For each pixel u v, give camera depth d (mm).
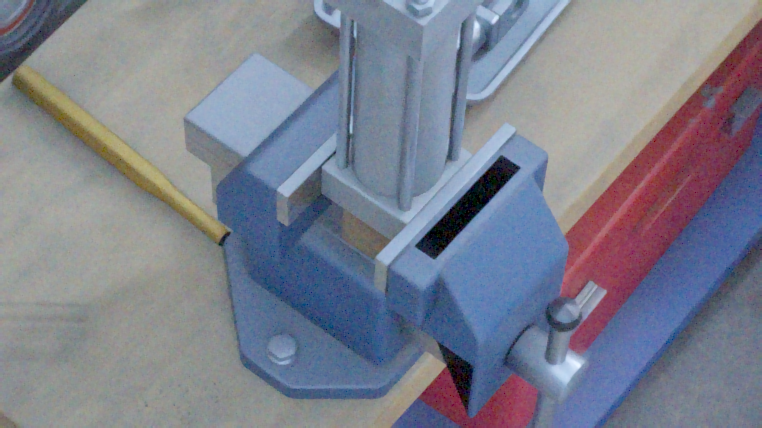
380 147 1204
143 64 1514
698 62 1534
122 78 1507
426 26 1086
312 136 1264
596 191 1491
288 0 1552
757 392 2420
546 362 1289
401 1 1091
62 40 1524
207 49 1524
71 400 1361
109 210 1444
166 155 1471
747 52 2157
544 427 1352
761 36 2169
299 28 1538
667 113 1532
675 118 2106
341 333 1357
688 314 2264
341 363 1365
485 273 1240
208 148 1326
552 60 1530
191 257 1425
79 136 1465
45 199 1447
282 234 1285
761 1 1575
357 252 1306
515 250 1254
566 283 1998
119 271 1417
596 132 1495
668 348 2448
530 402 2133
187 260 1423
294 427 1356
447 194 1243
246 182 1259
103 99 1496
